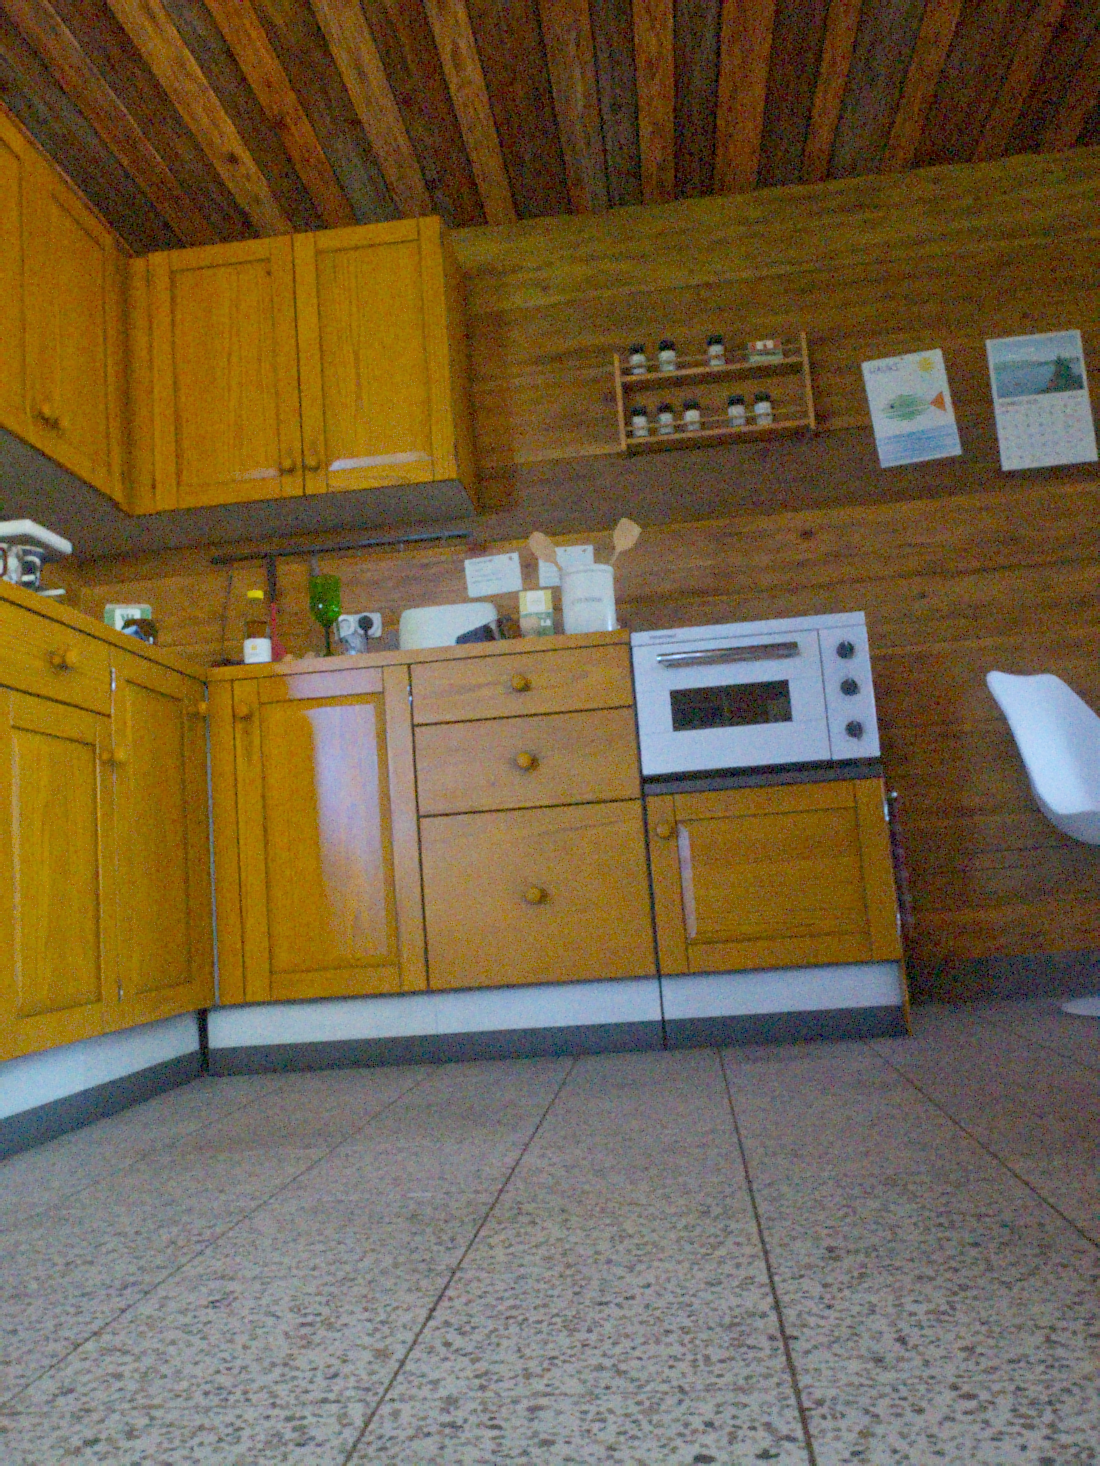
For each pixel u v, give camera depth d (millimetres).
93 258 3009
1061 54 2912
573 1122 1868
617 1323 998
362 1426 840
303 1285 1161
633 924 2572
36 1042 1911
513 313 3427
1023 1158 1441
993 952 3070
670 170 3256
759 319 3343
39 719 2007
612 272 3407
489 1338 986
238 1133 1987
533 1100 2091
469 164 3176
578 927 2584
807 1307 1003
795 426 3211
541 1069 2446
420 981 2606
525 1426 819
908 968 3083
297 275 3154
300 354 3125
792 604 3231
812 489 3267
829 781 2567
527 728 2650
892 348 3294
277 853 2680
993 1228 1178
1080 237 3279
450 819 2643
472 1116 1983
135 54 2680
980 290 3284
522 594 2823
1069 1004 2773
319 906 2655
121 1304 1145
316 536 3405
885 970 2571
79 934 2083
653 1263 1148
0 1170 1827
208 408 3138
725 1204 1336
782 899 2548
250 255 3176
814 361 3308
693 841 2583
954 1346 900
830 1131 1668
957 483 3226
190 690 2657
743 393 3319
